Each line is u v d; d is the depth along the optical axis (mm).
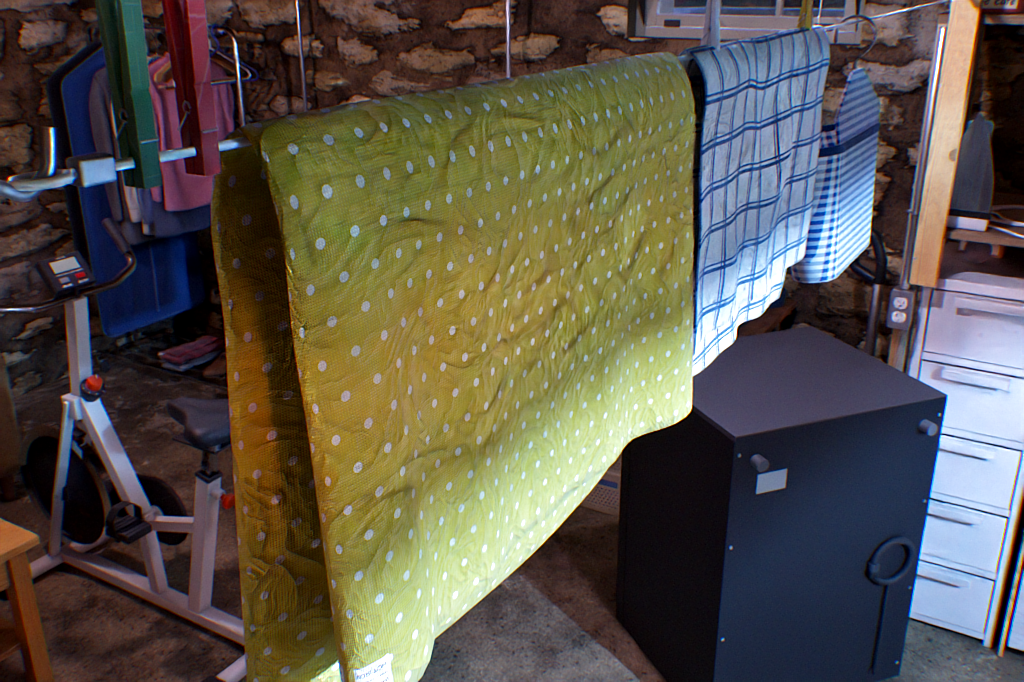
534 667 2712
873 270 3228
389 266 512
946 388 2610
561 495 758
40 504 3143
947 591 2787
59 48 4310
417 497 565
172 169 4089
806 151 1217
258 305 499
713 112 904
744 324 3094
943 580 2756
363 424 505
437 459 590
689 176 853
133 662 2740
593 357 758
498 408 639
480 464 627
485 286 598
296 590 573
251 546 541
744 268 1117
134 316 4543
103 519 2980
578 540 3307
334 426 489
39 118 4288
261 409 517
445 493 604
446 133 549
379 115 510
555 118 647
